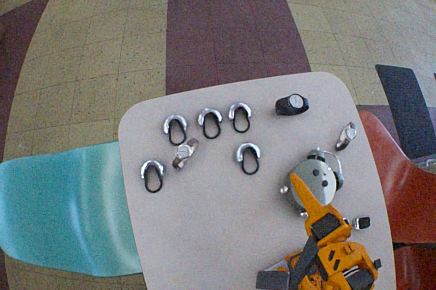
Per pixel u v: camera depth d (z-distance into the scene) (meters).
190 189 0.540
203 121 0.572
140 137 0.567
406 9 1.864
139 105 0.589
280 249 0.509
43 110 1.367
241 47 1.523
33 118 1.350
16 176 0.531
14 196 0.511
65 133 1.330
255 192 0.543
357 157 0.573
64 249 0.634
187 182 0.544
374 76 1.527
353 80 1.501
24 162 0.565
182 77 1.446
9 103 1.377
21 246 0.471
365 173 0.562
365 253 0.248
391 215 0.769
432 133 1.424
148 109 0.587
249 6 1.639
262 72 1.476
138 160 0.553
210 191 0.540
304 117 0.595
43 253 0.536
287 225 0.524
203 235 0.514
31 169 0.592
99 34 1.537
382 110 1.451
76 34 1.541
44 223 0.604
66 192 0.746
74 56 1.483
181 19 1.579
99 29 1.551
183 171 0.550
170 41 1.521
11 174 0.513
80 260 0.669
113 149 0.848
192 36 1.536
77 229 0.737
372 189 0.551
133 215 0.519
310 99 0.610
